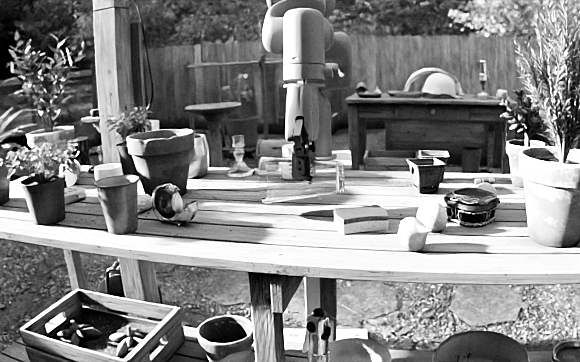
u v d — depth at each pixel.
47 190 0.873
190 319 2.056
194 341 1.359
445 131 4.731
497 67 6.606
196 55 7.892
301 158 0.837
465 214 0.785
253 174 1.251
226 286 2.370
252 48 7.602
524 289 2.103
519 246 0.685
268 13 0.937
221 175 1.255
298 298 2.229
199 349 1.313
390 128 4.887
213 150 4.193
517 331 1.752
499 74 6.623
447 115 3.067
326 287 1.277
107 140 1.450
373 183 1.107
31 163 0.867
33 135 1.253
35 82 1.256
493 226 0.781
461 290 2.162
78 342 1.222
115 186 0.797
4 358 1.189
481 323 1.849
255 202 1.001
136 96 1.482
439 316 1.959
